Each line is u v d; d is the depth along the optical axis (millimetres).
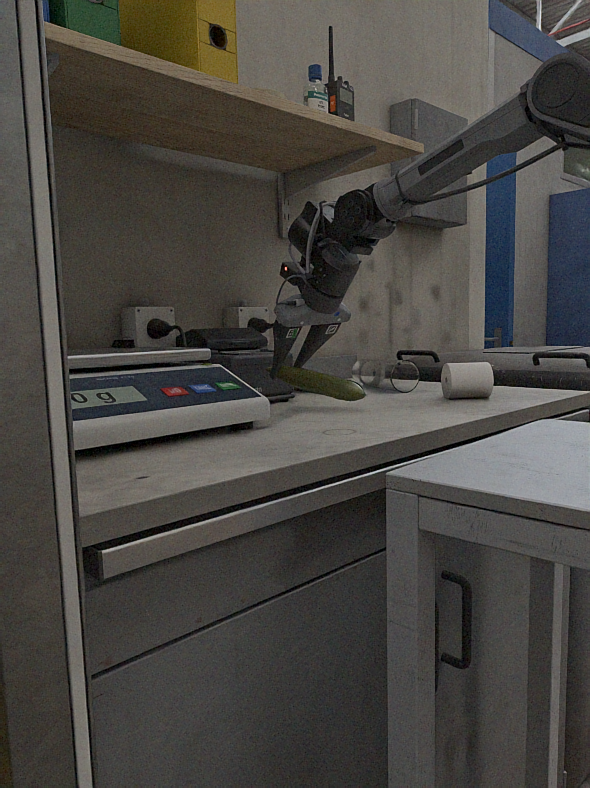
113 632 503
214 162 1215
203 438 746
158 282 1146
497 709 1003
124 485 530
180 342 1111
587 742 1398
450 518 532
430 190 730
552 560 472
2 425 348
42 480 366
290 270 901
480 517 511
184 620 552
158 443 721
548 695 865
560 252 3858
